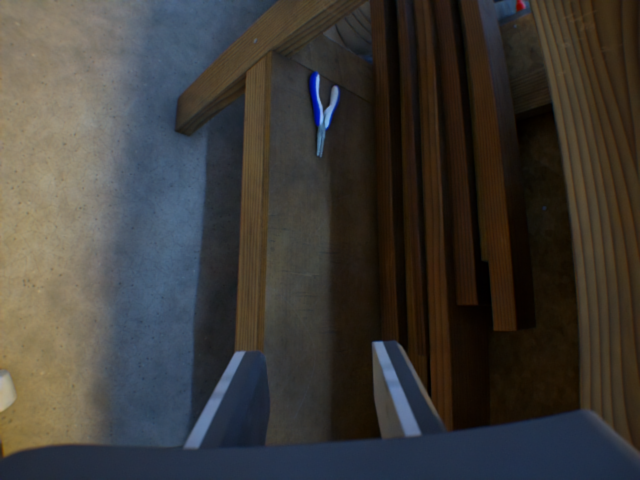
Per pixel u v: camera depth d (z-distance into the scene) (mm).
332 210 666
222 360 913
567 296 746
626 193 247
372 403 669
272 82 613
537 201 814
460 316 653
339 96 698
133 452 53
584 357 255
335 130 700
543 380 756
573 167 277
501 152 630
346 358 641
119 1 841
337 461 51
